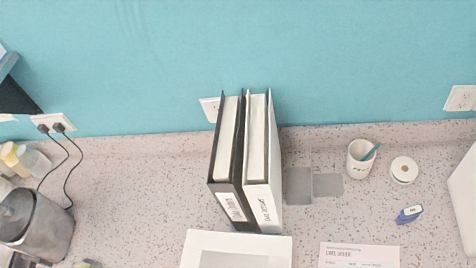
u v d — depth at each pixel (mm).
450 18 531
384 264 686
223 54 693
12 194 794
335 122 857
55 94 857
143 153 1053
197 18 615
